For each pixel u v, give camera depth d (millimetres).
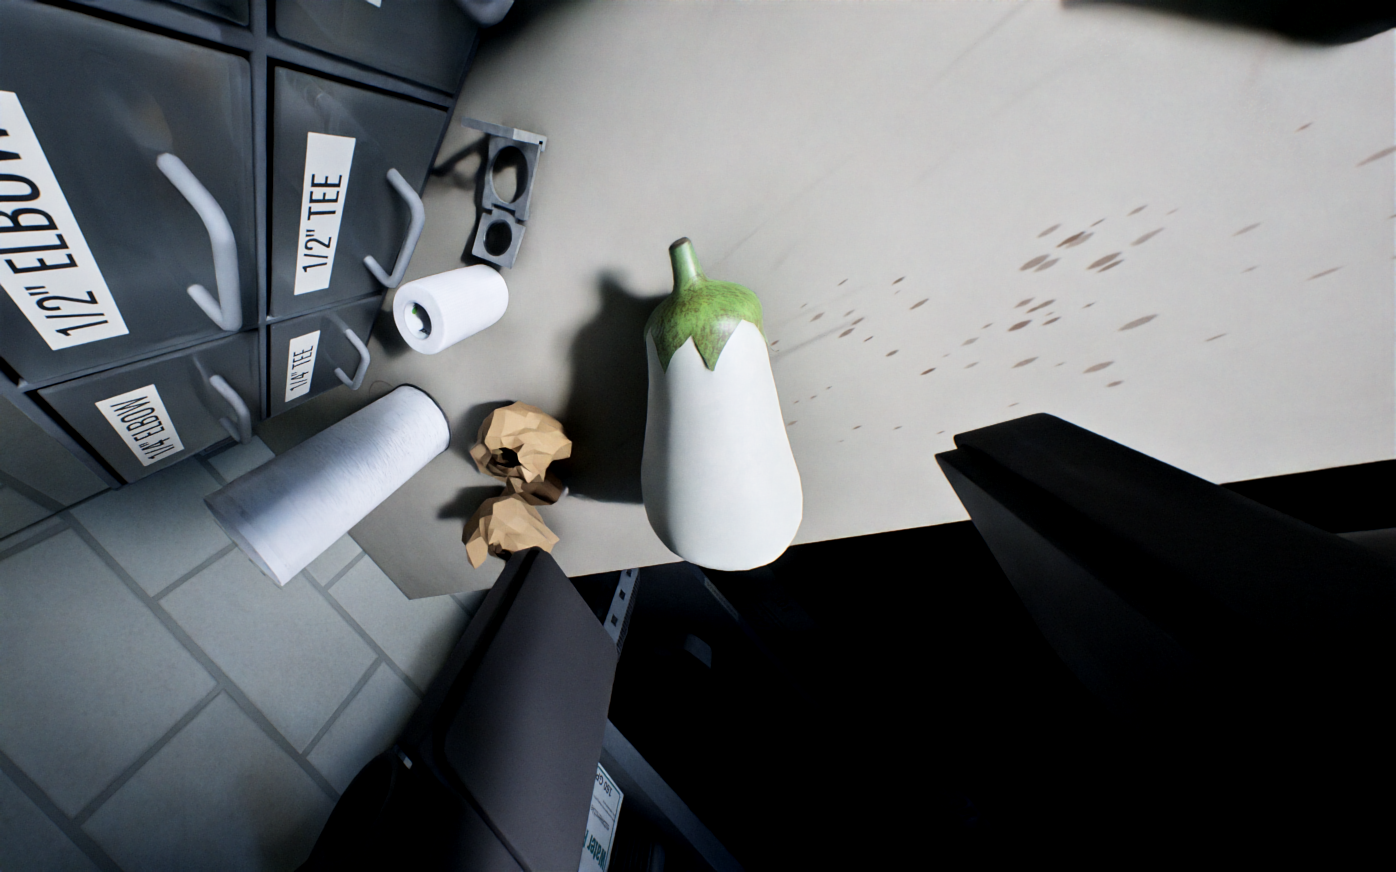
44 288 125
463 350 292
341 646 709
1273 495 595
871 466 176
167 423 233
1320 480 567
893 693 1024
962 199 121
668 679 970
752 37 127
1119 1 92
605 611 547
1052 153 108
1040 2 97
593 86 159
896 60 114
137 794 501
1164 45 92
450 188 223
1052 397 132
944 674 1072
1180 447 122
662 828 478
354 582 775
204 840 514
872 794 760
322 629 705
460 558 522
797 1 118
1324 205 91
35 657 507
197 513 682
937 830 1224
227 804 540
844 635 1044
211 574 652
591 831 439
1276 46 85
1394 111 82
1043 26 99
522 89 174
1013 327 128
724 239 161
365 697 693
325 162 164
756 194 148
